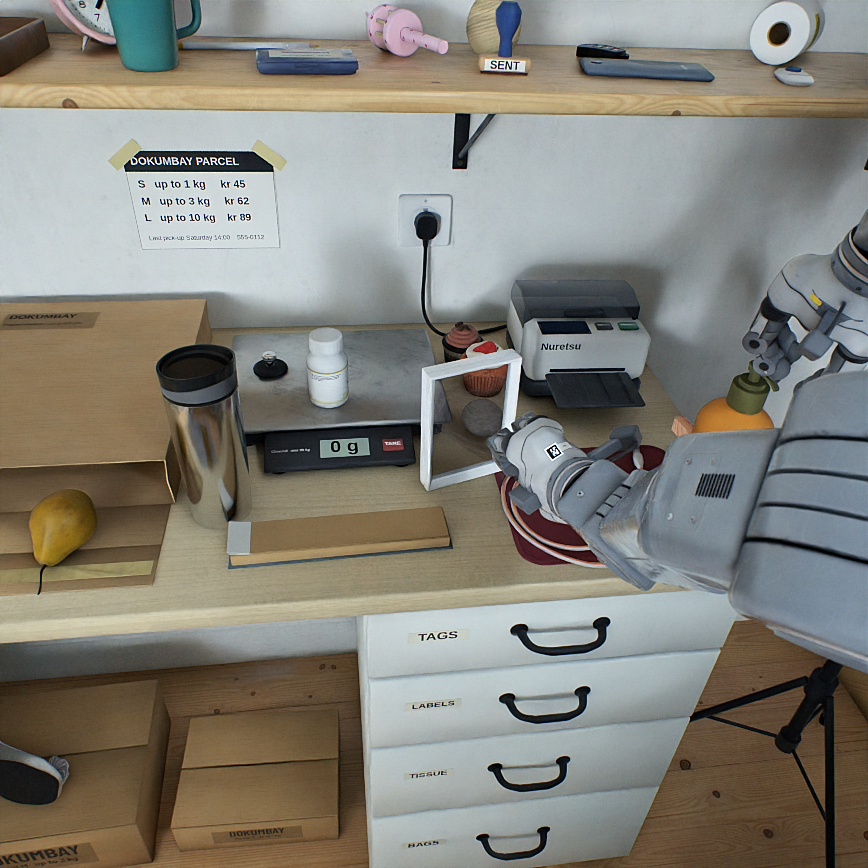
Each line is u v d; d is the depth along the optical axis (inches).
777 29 38.34
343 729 62.70
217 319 47.28
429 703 36.05
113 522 32.84
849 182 47.26
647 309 51.08
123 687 58.05
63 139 39.68
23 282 44.15
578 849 48.78
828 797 50.02
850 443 9.12
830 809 50.02
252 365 41.10
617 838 48.53
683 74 33.29
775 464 10.27
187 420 28.93
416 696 35.57
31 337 40.36
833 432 9.38
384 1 37.73
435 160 42.96
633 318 42.11
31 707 56.33
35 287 44.43
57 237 42.80
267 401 38.34
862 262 22.21
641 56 38.11
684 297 50.88
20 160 40.04
